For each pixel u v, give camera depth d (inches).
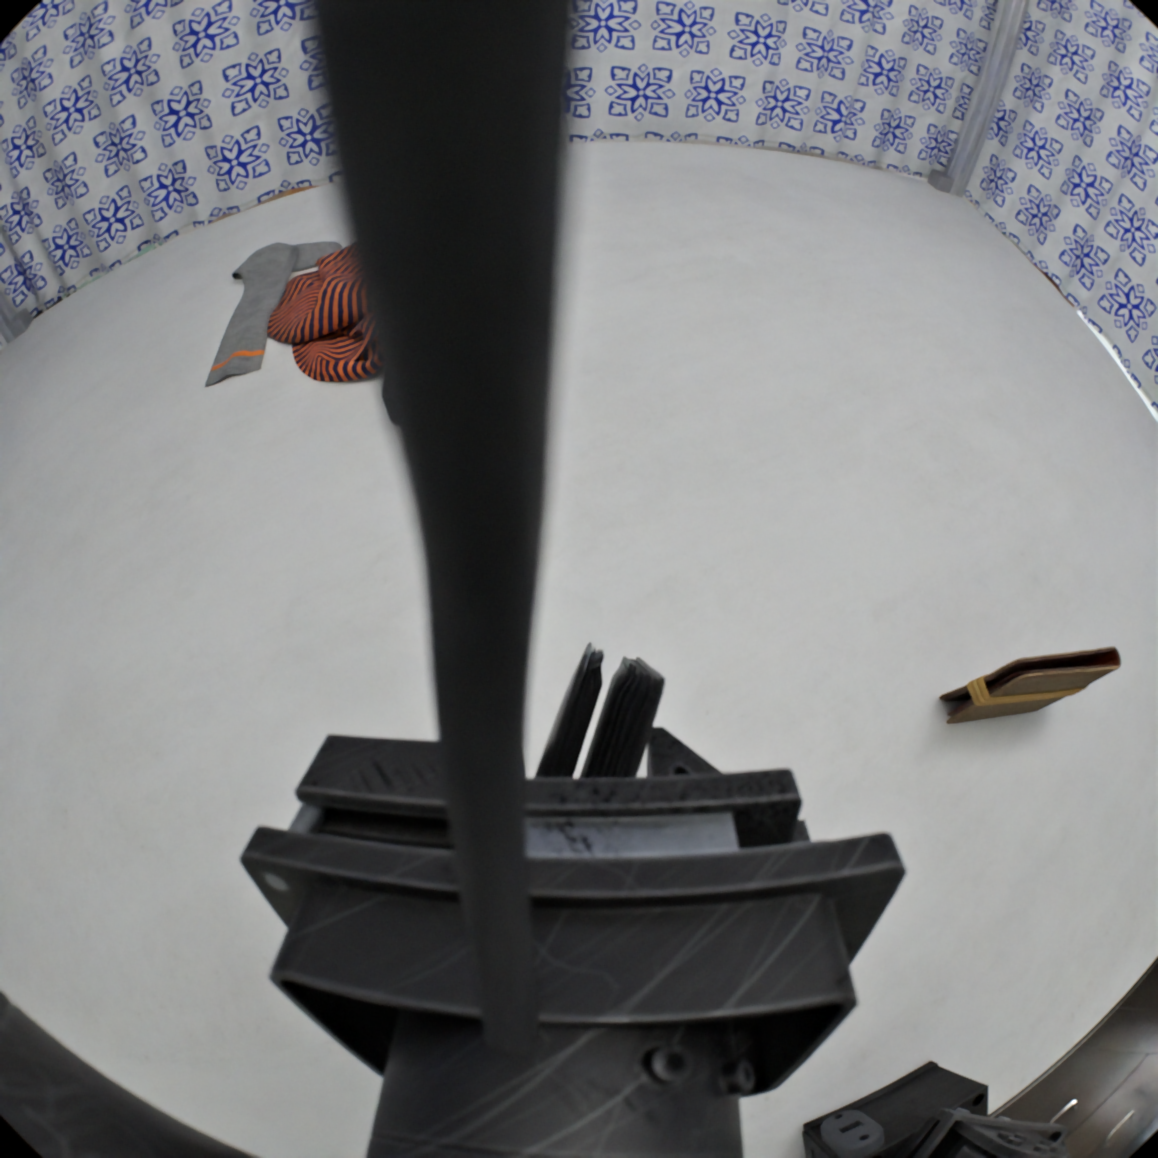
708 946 2.46
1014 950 9.32
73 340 19.83
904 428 16.78
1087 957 8.66
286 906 3.05
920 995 9.14
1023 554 14.75
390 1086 2.01
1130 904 9.14
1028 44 14.34
